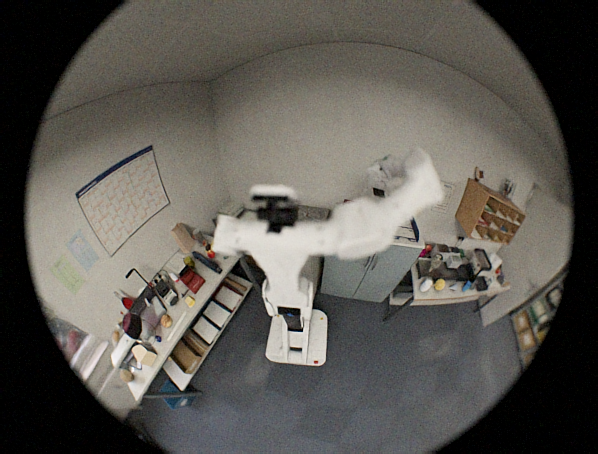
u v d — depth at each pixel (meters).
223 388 0.518
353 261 1.130
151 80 0.325
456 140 0.563
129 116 0.350
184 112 0.884
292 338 0.917
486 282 0.431
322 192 1.369
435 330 0.790
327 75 0.751
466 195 0.681
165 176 0.932
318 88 0.845
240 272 1.991
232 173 1.642
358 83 0.714
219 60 0.597
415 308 1.192
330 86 0.806
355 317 1.339
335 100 0.866
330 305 1.528
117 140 0.333
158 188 0.877
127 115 0.326
